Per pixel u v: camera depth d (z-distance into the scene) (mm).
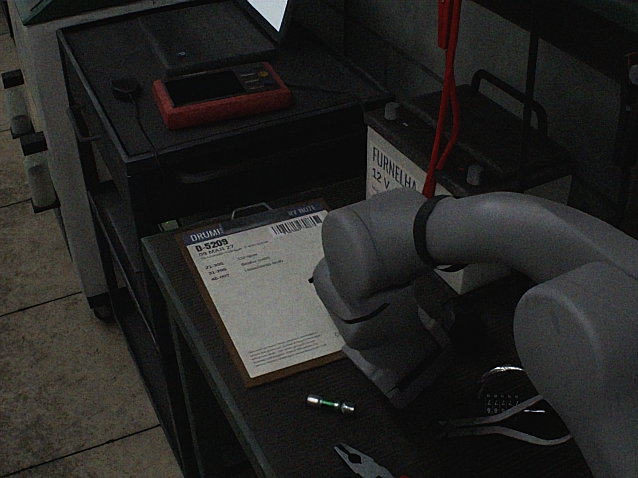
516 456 796
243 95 1253
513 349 917
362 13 1597
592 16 658
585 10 664
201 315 981
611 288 357
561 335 356
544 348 369
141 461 1820
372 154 1081
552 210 406
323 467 792
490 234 427
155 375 1865
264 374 893
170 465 1812
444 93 864
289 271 1042
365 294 564
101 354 2112
